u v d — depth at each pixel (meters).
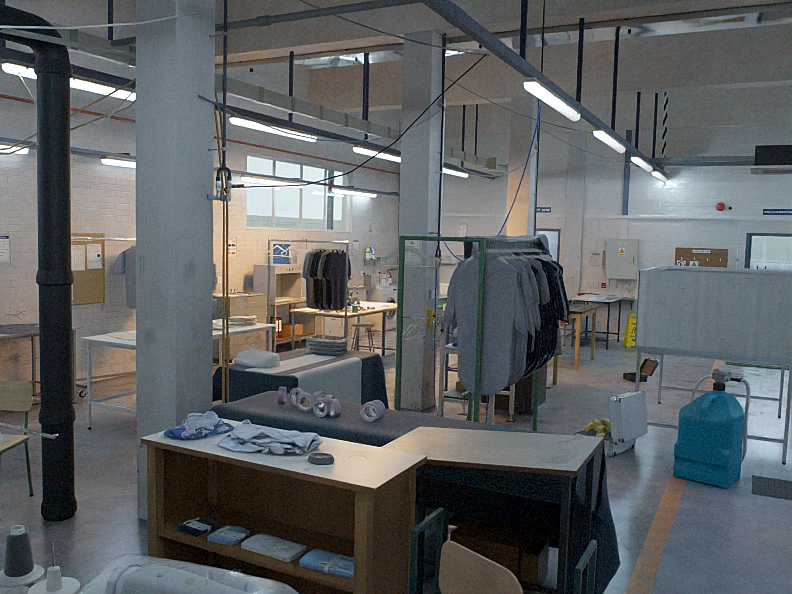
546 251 5.554
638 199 13.353
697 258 12.928
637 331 6.481
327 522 3.092
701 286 6.206
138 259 4.385
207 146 4.428
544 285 4.899
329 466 2.722
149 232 4.328
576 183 13.779
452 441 3.239
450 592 2.234
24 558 1.551
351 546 2.947
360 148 9.700
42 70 4.200
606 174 13.594
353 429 3.875
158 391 4.377
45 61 4.199
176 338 4.294
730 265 12.696
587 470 3.144
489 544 3.808
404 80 7.429
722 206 12.631
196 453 2.879
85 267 8.369
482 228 14.817
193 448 2.898
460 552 2.192
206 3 4.336
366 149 9.847
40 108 4.240
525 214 10.604
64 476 4.452
